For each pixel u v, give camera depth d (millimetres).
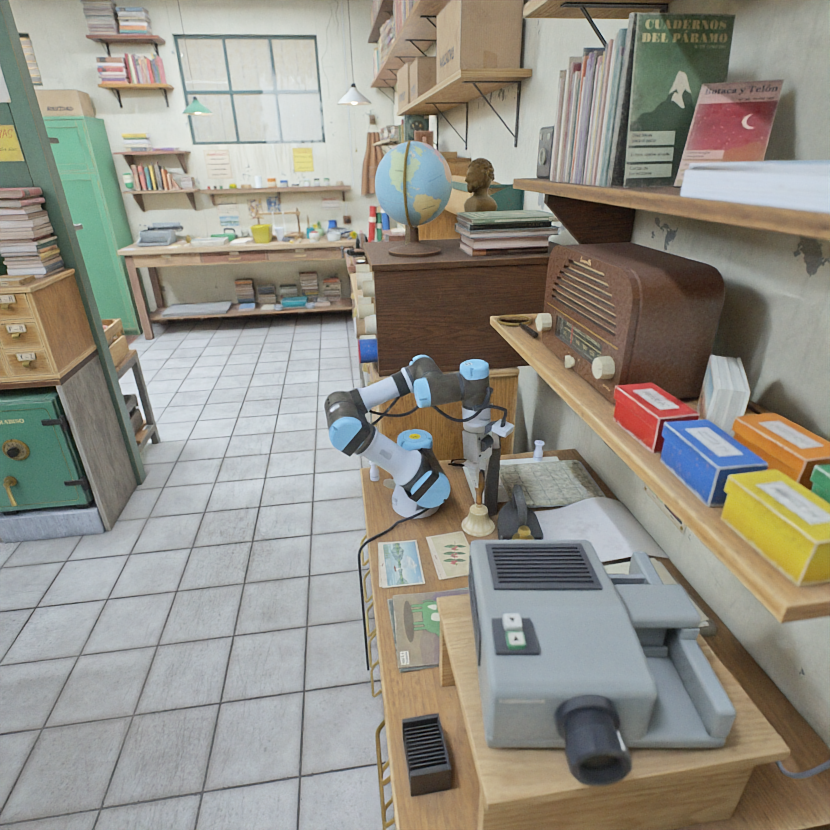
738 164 579
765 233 862
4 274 2340
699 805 701
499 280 1474
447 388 1097
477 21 1745
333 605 2168
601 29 1311
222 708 1770
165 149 5103
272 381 4365
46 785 1561
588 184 960
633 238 1244
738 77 892
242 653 1966
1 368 2222
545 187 1090
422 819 737
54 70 4885
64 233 2394
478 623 677
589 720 556
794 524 518
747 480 588
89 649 1995
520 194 1941
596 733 539
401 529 1310
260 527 2637
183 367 4701
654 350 850
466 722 665
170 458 3265
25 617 2141
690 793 683
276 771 1585
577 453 1625
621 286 836
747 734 640
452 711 879
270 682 1855
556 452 1633
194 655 1962
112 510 2668
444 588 1129
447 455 1689
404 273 1427
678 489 678
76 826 1463
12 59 2100
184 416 3799
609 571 1137
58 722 1736
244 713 1753
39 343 2200
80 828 1459
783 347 844
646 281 813
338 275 6069
